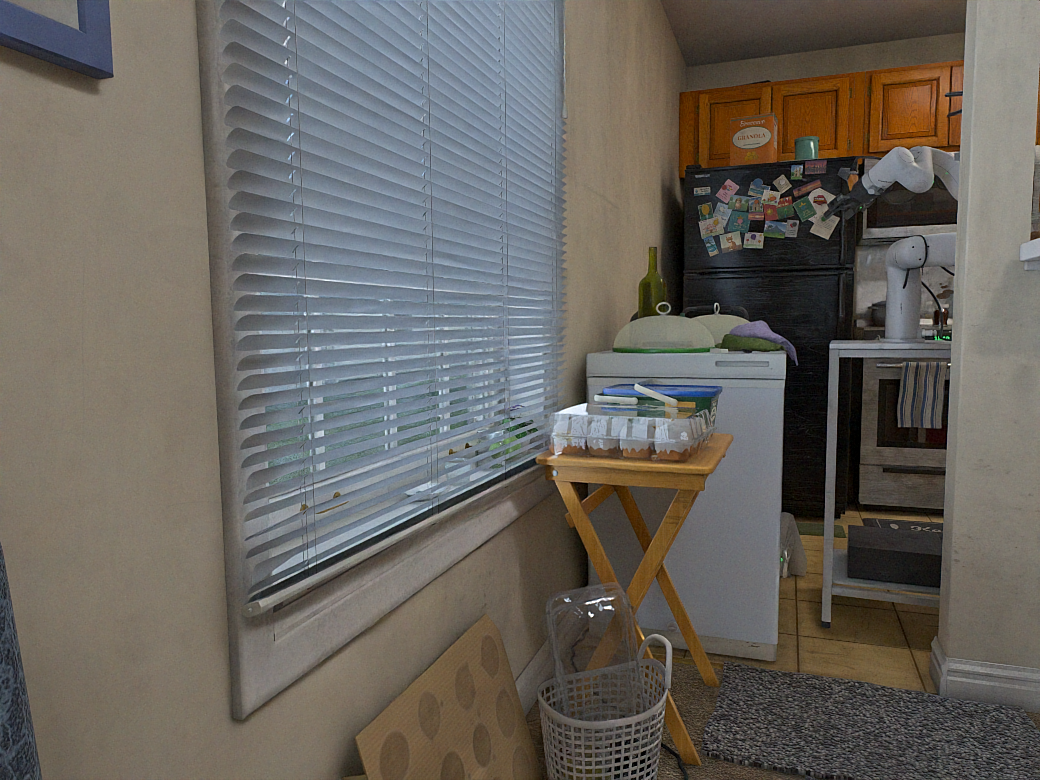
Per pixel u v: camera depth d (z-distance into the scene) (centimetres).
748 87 396.3
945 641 187.5
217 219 79.3
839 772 154.1
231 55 77.5
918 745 164.6
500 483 150.3
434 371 122.7
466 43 132.5
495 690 145.1
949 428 188.7
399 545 119.6
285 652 92.0
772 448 199.7
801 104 386.7
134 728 72.3
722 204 348.0
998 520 178.8
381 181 105.1
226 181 79.8
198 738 80.3
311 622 97.2
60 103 63.5
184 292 77.1
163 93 73.9
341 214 95.0
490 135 145.0
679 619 194.8
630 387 190.8
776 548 201.9
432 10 119.0
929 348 210.7
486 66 139.7
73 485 65.5
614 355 211.7
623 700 186.9
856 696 186.3
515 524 174.0
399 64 110.9
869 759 159.6
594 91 234.2
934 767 156.1
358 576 108.5
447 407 127.8
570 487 163.4
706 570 208.9
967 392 178.5
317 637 98.2
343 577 104.5
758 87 394.6
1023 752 160.9
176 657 77.1
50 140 62.8
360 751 105.0
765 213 342.0
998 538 179.2
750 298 347.8
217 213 79.3
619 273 274.7
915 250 216.1
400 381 113.6
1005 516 178.3
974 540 181.0
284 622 92.5
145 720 73.5
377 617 111.8
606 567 162.1
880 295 411.6
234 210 81.6
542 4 171.8
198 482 79.5
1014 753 160.9
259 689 87.1
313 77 90.9
